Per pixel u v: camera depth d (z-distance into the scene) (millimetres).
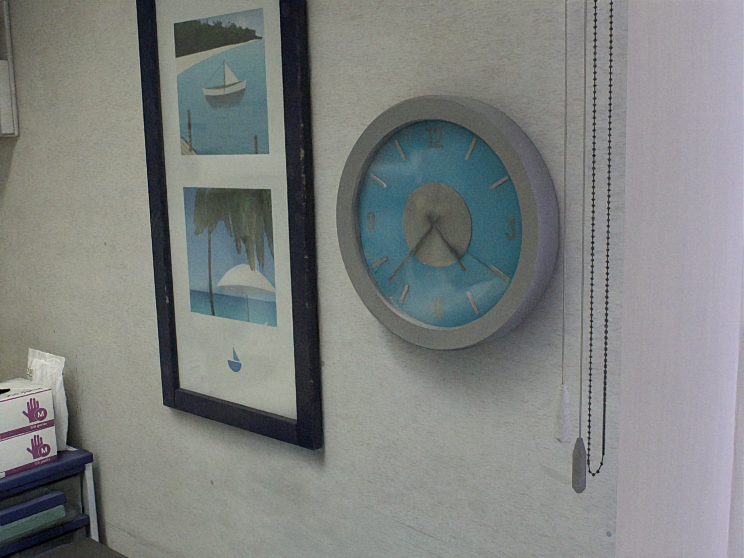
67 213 1653
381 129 1065
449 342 1045
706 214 782
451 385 1104
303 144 1187
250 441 1388
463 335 1031
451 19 1024
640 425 844
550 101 955
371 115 1125
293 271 1232
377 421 1198
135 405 1594
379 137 1070
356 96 1137
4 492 1550
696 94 770
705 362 804
